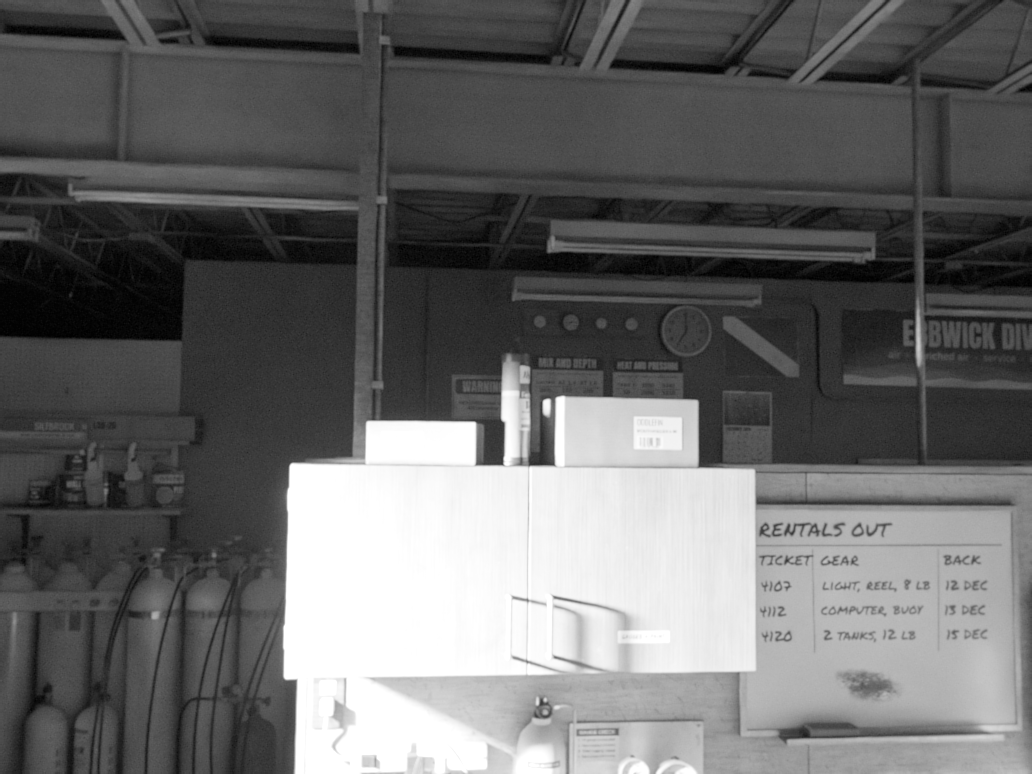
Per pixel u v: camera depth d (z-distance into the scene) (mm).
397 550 1973
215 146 3204
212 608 4453
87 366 5315
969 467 2437
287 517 5382
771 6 2964
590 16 3065
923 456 2548
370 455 2067
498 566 1994
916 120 2611
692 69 3564
